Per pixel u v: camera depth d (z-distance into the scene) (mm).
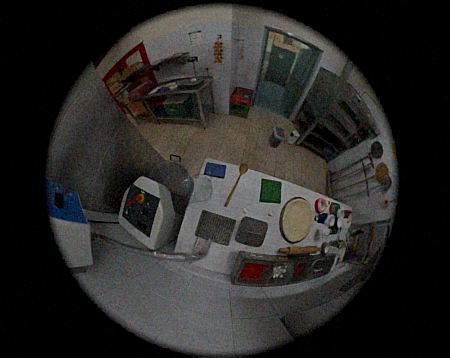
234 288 337
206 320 106
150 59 646
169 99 1447
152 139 1853
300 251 425
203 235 519
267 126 1902
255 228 534
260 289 328
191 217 565
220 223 540
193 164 1638
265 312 142
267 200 581
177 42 439
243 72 1305
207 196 602
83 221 74
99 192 383
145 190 517
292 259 392
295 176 1558
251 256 425
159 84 1321
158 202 497
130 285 123
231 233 515
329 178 1372
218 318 123
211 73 1120
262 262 382
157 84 1334
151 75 1057
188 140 1792
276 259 402
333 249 413
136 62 532
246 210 558
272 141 1618
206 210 564
